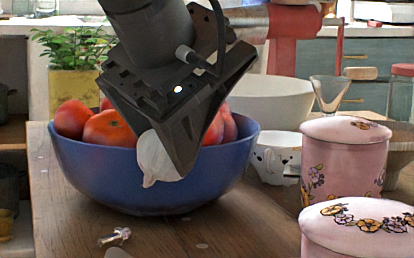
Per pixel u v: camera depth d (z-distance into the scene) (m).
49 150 1.063
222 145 0.711
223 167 0.729
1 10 2.583
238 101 1.030
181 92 0.497
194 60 0.478
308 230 0.380
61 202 0.818
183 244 0.699
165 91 0.490
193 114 0.525
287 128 1.079
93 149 0.697
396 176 0.898
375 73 1.371
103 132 0.718
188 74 0.497
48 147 1.081
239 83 1.274
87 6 2.802
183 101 0.493
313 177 0.637
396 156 0.850
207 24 0.513
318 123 0.643
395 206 0.393
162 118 0.488
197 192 0.724
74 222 0.752
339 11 2.653
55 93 1.141
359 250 0.354
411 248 0.354
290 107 1.057
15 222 2.645
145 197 0.712
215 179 0.728
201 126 0.538
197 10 0.539
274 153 0.877
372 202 0.397
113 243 0.682
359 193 0.626
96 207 0.803
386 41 2.579
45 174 0.932
